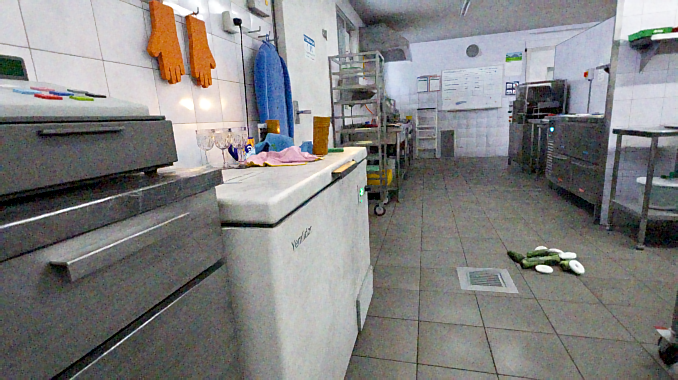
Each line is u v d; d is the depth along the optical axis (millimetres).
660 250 2266
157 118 626
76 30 955
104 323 436
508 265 2179
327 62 3382
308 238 885
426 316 1686
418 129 7492
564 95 4861
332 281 1110
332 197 1113
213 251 658
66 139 454
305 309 862
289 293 762
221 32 1630
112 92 1063
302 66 2480
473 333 1537
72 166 461
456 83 7082
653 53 2370
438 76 7134
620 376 1250
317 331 956
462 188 4419
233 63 1730
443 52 7034
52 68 894
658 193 2304
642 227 2256
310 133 2646
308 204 886
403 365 1367
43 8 874
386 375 1320
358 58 4959
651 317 1577
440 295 1871
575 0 4900
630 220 2752
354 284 1448
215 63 1513
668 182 2260
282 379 765
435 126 7268
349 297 1353
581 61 4593
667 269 2010
